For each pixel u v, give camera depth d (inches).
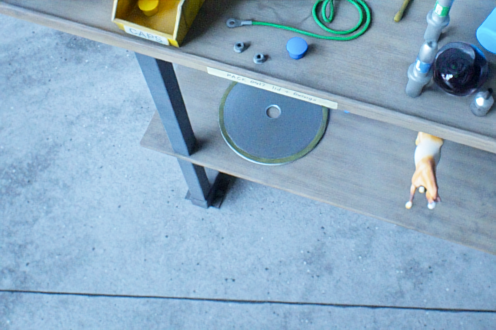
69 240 60.42
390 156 51.01
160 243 60.45
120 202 62.81
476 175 50.18
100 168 64.94
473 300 57.96
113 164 65.24
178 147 49.46
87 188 63.61
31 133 67.16
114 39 35.10
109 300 57.24
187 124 47.40
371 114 33.03
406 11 36.92
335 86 33.69
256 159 50.37
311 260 59.81
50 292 57.79
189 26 35.68
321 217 62.35
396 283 58.72
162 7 36.56
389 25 36.26
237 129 51.95
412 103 33.16
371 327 56.38
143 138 51.47
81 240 60.45
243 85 54.53
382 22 36.38
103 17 36.14
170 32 35.49
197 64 34.49
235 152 50.91
